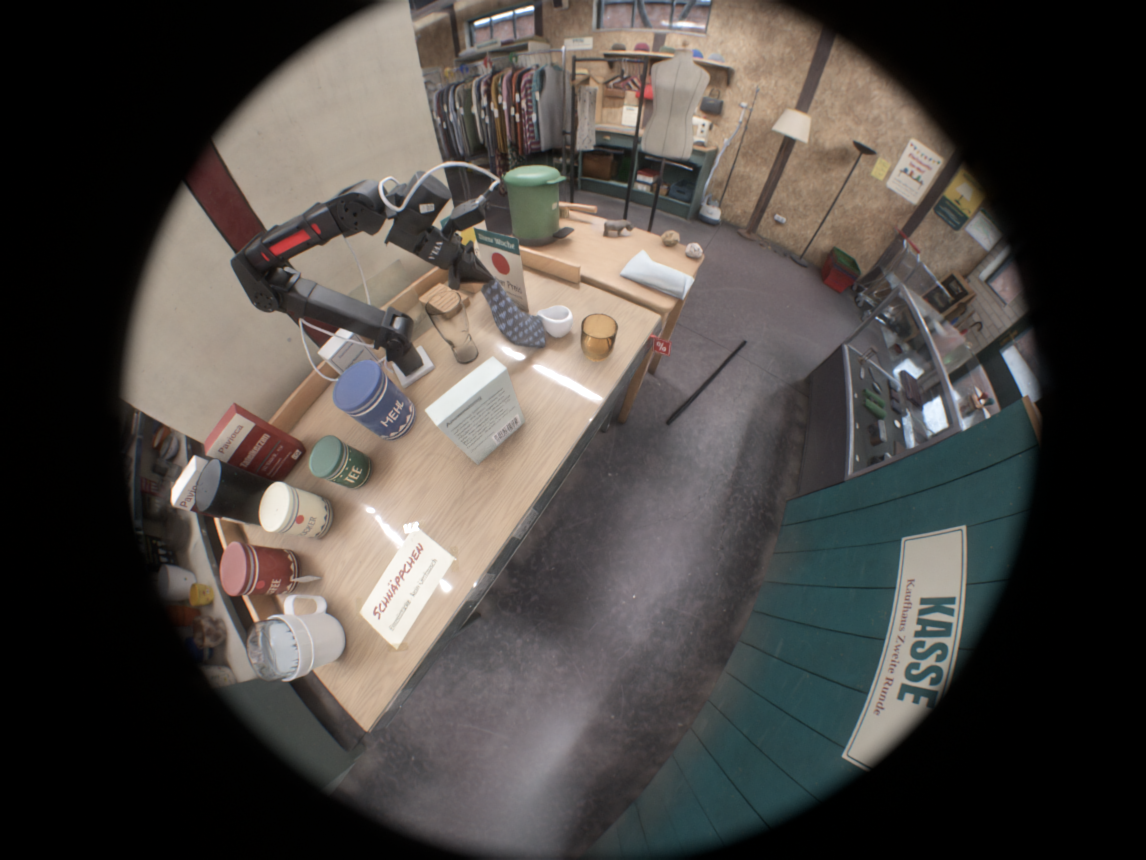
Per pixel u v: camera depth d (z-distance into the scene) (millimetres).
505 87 1125
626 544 1083
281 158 223
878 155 1171
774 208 2333
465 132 1524
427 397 542
